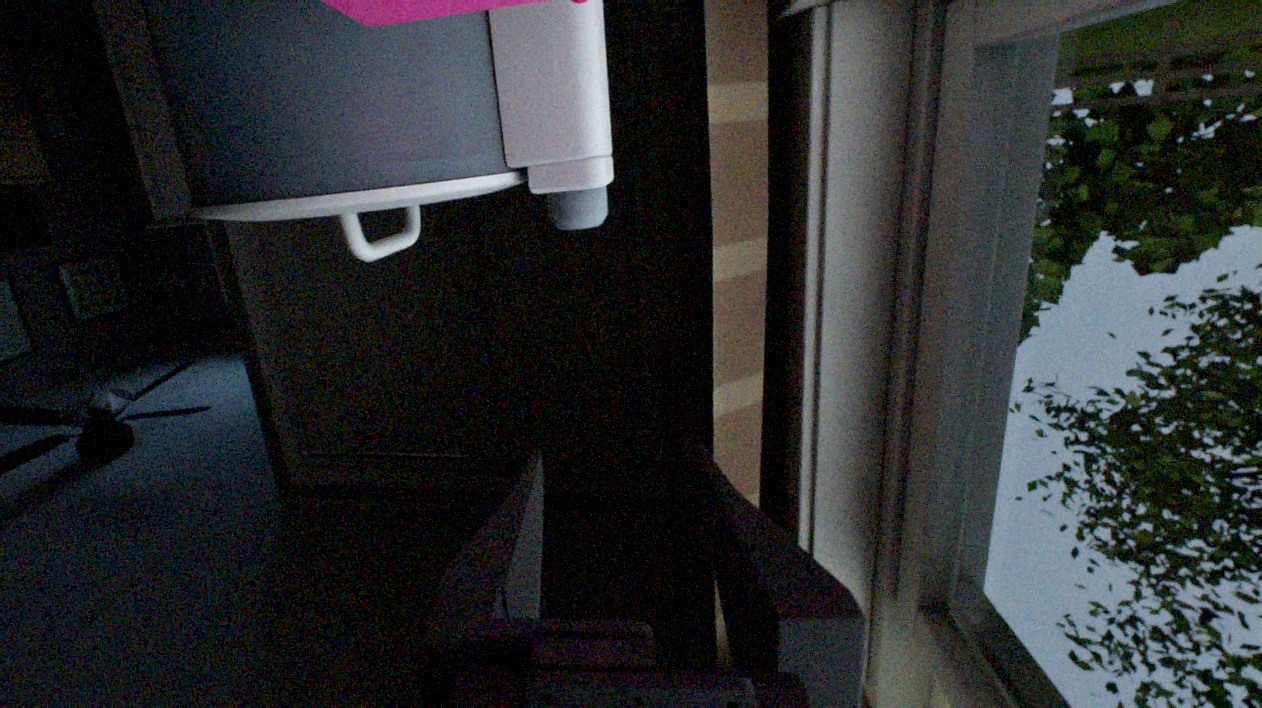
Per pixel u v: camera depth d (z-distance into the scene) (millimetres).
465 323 1706
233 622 1529
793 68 454
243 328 1874
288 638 1455
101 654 1468
